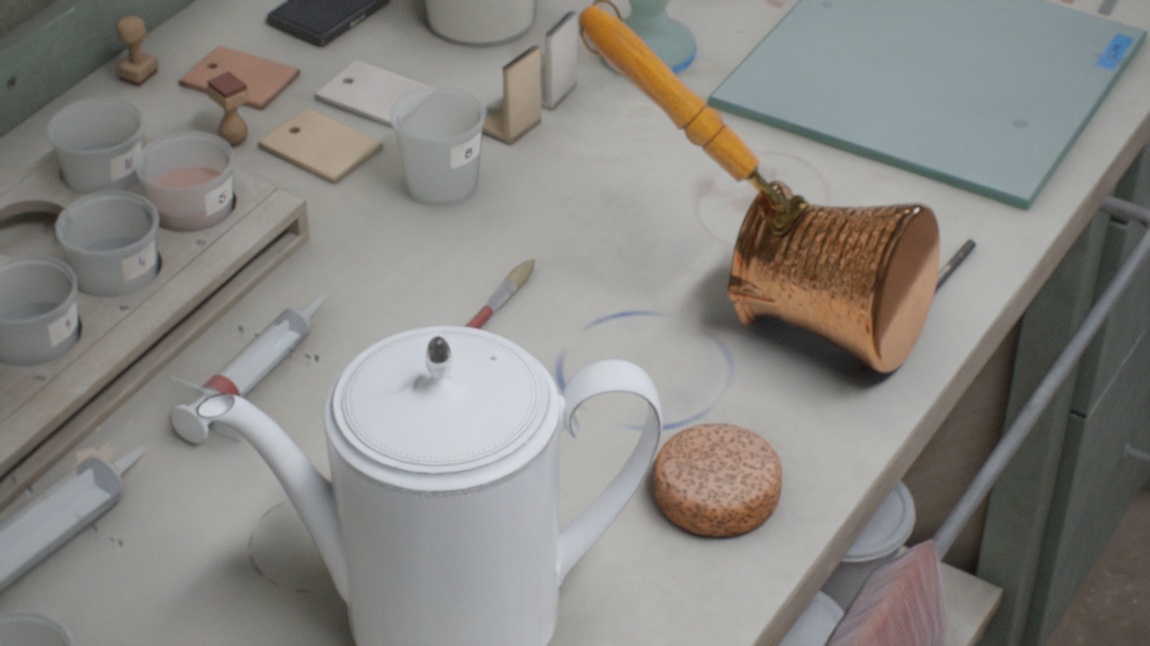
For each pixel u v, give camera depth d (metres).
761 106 1.475
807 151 1.448
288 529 1.181
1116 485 2.106
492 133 1.459
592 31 1.238
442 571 1.014
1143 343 1.955
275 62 1.524
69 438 1.226
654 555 1.164
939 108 1.472
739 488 1.164
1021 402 1.816
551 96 1.478
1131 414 2.035
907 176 1.426
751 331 1.306
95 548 1.170
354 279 1.347
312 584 1.149
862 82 1.497
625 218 1.393
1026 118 1.462
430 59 1.536
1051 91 1.487
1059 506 1.927
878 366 1.236
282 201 1.355
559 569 1.092
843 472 1.212
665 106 1.244
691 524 1.167
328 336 1.305
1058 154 1.430
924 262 1.259
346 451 0.995
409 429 0.995
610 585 1.148
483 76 1.519
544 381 1.024
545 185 1.420
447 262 1.359
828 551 1.177
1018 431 1.337
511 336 1.304
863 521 1.218
